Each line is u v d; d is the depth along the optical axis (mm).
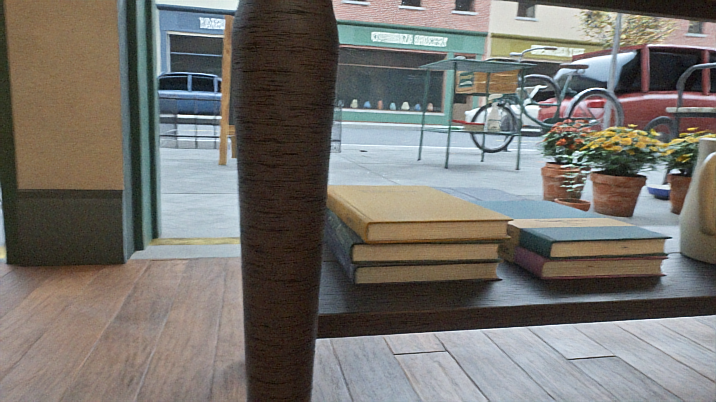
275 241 293
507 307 404
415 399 597
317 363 672
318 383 623
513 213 594
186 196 1884
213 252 1165
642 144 1731
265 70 273
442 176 2873
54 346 687
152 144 1214
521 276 482
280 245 294
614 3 709
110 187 1035
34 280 934
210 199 1843
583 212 622
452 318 394
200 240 1256
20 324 750
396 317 383
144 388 595
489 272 465
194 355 680
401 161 3691
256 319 308
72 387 591
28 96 973
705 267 542
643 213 1945
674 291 458
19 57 957
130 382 607
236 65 284
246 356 323
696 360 729
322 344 728
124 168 1045
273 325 305
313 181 294
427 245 445
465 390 623
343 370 657
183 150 3823
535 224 535
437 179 2723
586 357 724
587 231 513
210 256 1133
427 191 607
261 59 272
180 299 874
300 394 323
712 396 633
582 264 485
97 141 1014
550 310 414
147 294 891
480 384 637
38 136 989
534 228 516
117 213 1030
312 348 325
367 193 572
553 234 492
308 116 283
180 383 609
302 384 322
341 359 686
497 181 2752
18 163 990
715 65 2286
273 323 305
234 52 284
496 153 5055
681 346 774
